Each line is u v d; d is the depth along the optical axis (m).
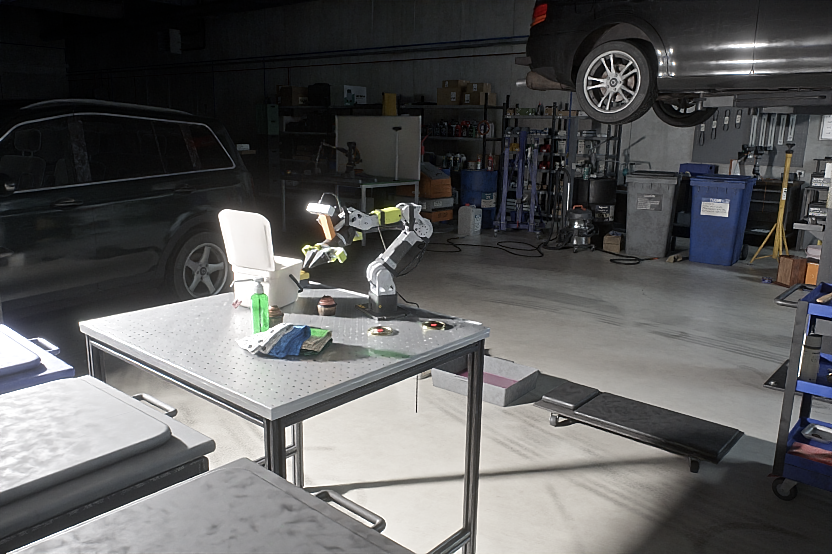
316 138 14.845
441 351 1.911
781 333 5.238
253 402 1.501
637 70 5.307
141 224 4.847
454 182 13.052
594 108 5.583
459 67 12.558
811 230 3.908
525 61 6.072
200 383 1.640
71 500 1.123
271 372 1.673
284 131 14.872
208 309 2.222
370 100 14.142
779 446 2.769
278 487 1.122
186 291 5.276
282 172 15.290
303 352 1.800
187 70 18.335
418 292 6.284
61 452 1.217
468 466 2.180
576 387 3.703
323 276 6.861
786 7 4.580
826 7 4.433
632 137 10.639
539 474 3.021
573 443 3.326
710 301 6.184
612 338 5.020
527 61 6.059
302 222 10.589
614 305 5.969
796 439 2.972
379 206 10.899
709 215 7.835
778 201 8.849
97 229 4.551
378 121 9.461
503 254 8.268
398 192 9.776
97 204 4.534
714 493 2.893
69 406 1.413
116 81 20.937
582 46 5.707
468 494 2.205
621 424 3.291
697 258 8.017
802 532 2.623
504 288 6.514
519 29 11.628
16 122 4.180
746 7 4.738
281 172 15.303
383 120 9.398
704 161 9.972
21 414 1.370
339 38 14.443
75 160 4.461
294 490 1.155
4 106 4.368
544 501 2.802
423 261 7.733
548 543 2.519
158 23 17.524
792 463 2.749
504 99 12.039
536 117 11.187
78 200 4.425
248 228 2.096
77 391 1.491
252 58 16.389
